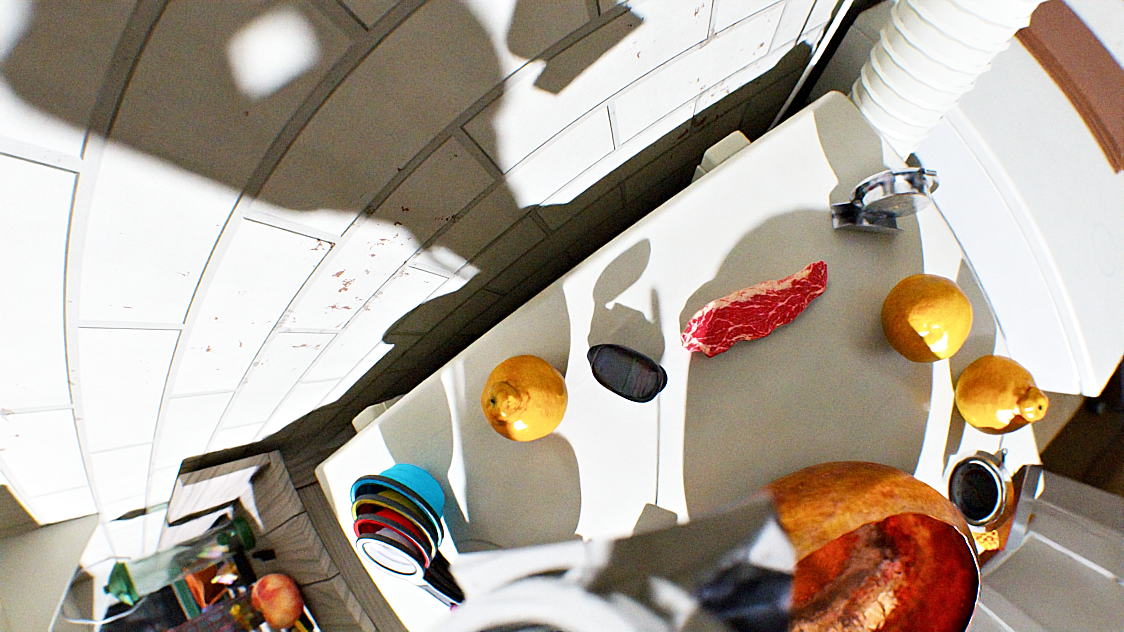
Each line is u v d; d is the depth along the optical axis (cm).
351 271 22.7
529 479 28.1
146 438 18.5
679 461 24.2
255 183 11.7
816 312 21.0
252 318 19.0
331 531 41.5
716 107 29.4
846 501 12.1
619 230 50.8
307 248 17.8
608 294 26.3
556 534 27.2
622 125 25.3
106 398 12.3
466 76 14.0
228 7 5.2
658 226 25.1
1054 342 12.5
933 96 12.8
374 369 42.8
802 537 12.3
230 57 6.6
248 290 16.8
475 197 24.2
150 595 124.2
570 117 21.3
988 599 34.0
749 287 22.0
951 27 7.8
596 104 21.2
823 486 13.9
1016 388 10.0
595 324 26.6
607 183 34.0
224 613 28.9
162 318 12.8
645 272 25.4
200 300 14.3
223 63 6.6
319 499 43.3
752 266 22.7
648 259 25.3
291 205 14.3
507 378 21.8
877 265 19.1
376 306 29.4
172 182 8.4
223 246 13.0
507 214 29.0
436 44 11.5
